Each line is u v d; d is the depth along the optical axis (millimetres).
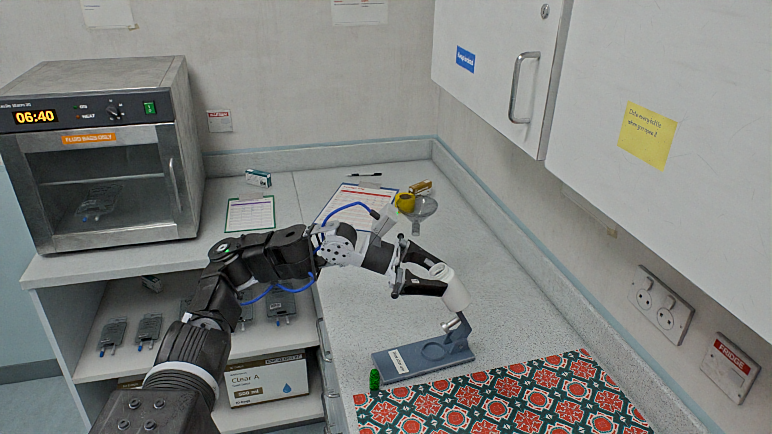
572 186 752
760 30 443
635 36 593
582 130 714
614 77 637
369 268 860
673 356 949
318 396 1984
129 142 1340
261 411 1915
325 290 1338
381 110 2004
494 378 1079
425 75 1981
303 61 1838
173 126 1349
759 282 471
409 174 1995
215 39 1727
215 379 701
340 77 1900
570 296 1221
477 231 1620
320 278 1384
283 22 1757
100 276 1399
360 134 2030
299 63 1837
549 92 789
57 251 1431
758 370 768
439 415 993
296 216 1684
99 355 1651
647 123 590
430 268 914
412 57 1933
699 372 891
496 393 1043
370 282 1373
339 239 830
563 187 1246
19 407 2052
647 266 993
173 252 1482
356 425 971
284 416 1898
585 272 1198
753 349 781
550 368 1107
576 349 1161
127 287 1972
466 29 1061
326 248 835
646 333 1015
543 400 1029
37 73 1443
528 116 854
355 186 1881
